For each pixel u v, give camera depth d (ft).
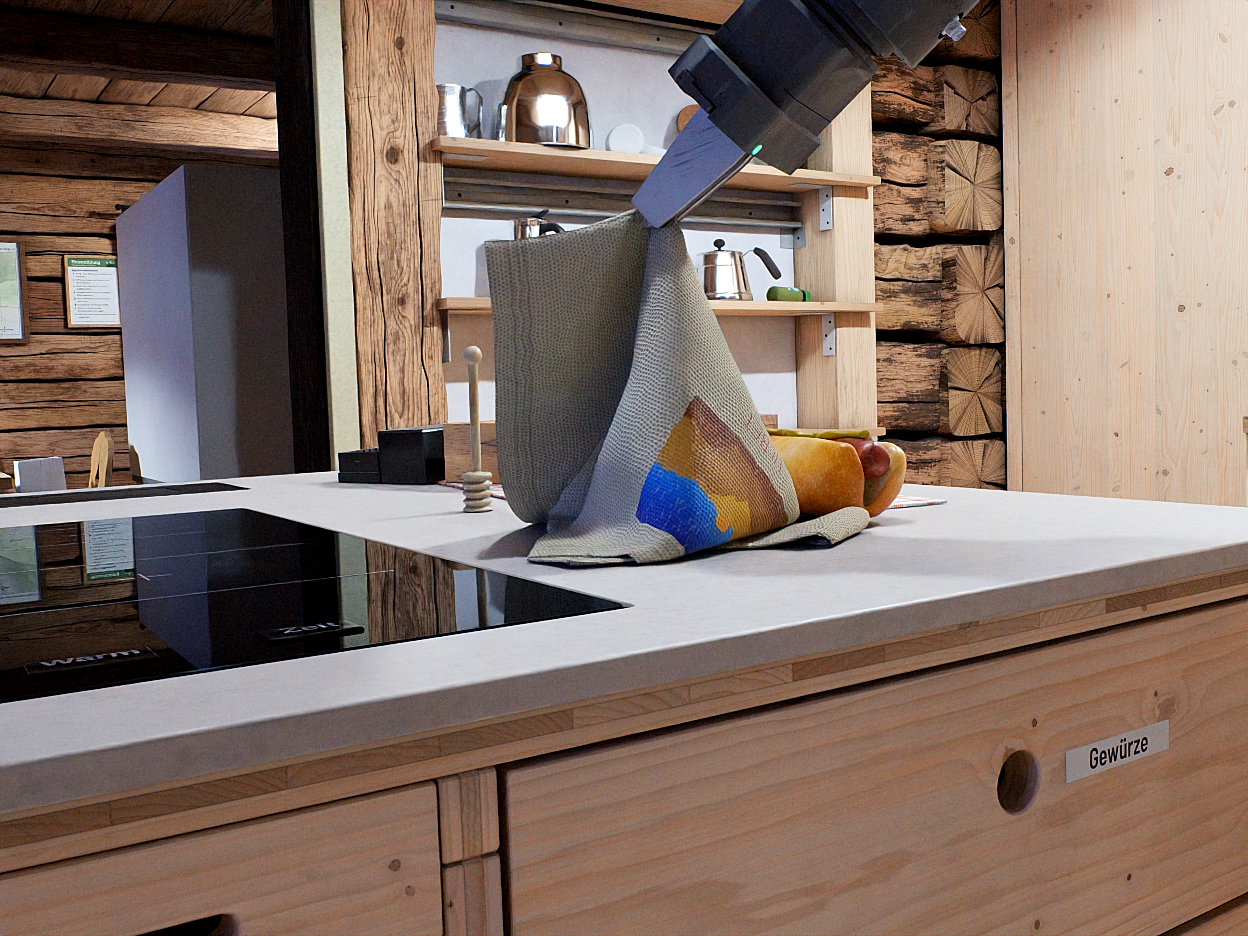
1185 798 1.822
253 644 1.280
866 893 1.451
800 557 1.784
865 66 1.810
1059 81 9.258
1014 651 1.603
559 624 1.341
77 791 0.911
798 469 2.172
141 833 0.985
